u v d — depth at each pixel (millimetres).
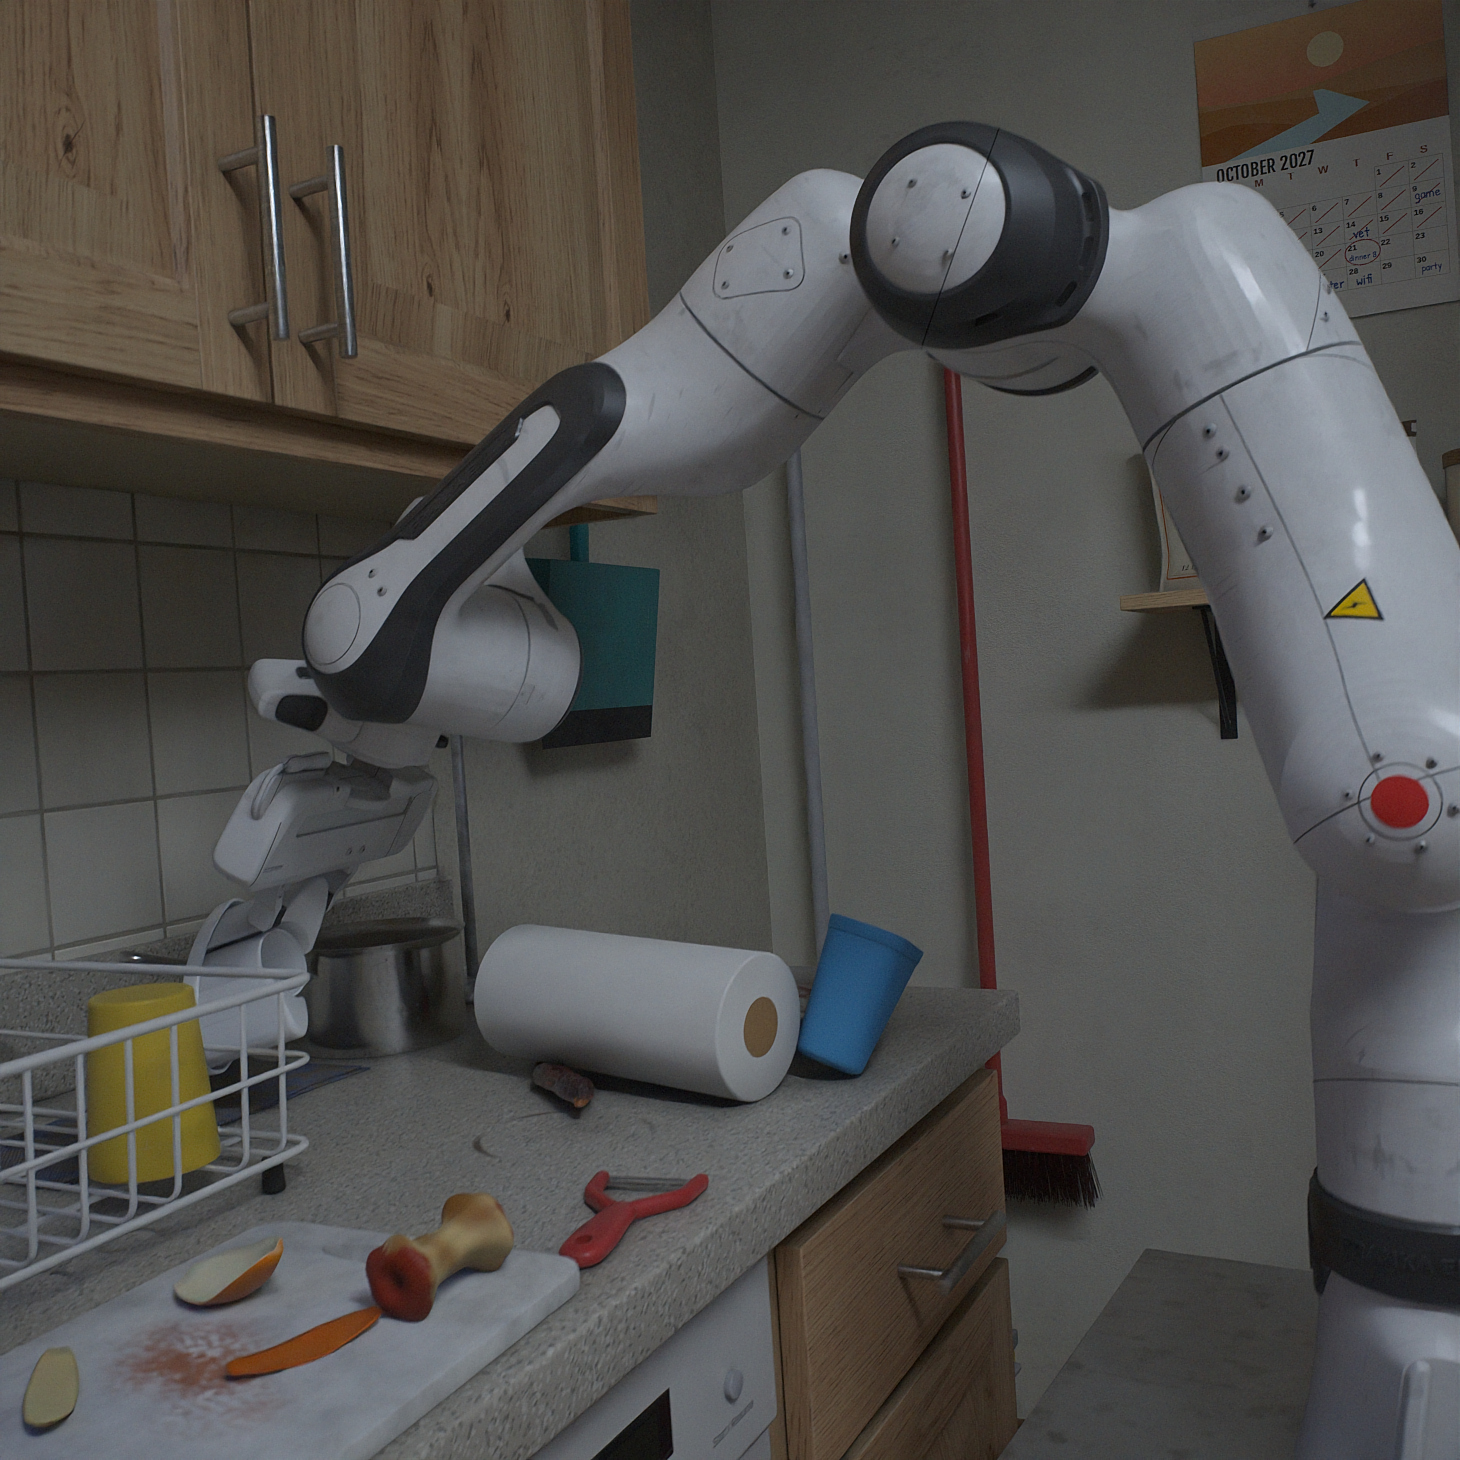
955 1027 1115
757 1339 809
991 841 2063
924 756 2104
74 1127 981
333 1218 777
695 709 2050
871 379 2112
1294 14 1812
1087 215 645
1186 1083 1951
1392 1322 618
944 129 648
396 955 1145
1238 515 636
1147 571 1940
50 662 1115
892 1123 956
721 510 2153
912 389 2083
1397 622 582
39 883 1097
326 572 1395
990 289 642
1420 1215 612
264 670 936
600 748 1821
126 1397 557
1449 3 1732
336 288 906
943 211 636
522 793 1666
